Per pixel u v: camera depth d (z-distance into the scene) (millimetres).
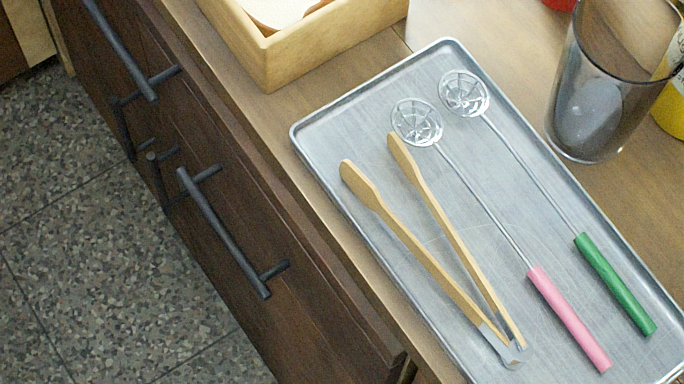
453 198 795
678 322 753
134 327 1756
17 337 1739
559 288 765
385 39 863
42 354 1727
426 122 820
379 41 862
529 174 789
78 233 1830
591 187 808
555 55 862
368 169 804
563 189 802
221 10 809
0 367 1713
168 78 962
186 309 1774
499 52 861
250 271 990
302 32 783
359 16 819
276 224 957
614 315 756
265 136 819
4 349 1728
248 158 912
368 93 833
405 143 815
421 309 742
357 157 808
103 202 1858
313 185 801
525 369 737
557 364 739
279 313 1225
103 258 1810
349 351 978
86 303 1772
